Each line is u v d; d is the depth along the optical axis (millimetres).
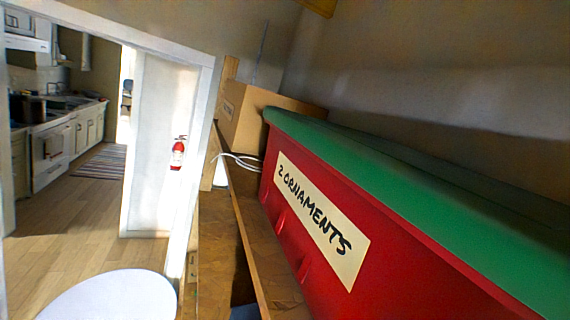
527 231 84
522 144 300
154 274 1354
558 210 162
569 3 281
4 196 1934
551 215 129
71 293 1123
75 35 3597
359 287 159
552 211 147
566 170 262
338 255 183
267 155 378
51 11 806
